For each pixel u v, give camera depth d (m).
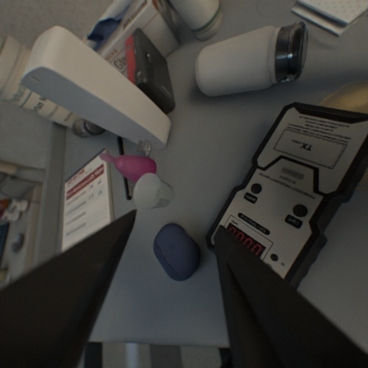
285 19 0.196
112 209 0.282
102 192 0.298
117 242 0.059
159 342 0.190
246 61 0.156
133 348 1.404
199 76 0.187
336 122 0.120
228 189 0.185
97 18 0.390
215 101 0.222
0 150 0.679
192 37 0.277
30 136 0.648
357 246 0.123
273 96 0.182
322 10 0.168
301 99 0.167
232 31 0.234
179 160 0.232
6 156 0.715
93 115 0.185
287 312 0.050
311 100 0.162
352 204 0.130
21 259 0.785
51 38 0.122
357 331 0.114
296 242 0.117
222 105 0.215
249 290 0.062
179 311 0.183
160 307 0.196
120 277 0.240
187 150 0.228
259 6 0.220
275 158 0.137
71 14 0.375
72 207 0.342
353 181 0.112
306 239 0.114
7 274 0.833
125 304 0.224
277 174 0.133
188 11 0.218
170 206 0.222
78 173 0.362
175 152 0.239
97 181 0.315
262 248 0.128
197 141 0.223
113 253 0.057
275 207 0.128
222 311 0.161
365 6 0.149
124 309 0.223
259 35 0.148
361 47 0.150
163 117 0.217
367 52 0.147
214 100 0.223
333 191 0.113
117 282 0.241
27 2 0.346
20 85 0.314
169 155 0.244
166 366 1.226
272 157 0.138
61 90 0.146
